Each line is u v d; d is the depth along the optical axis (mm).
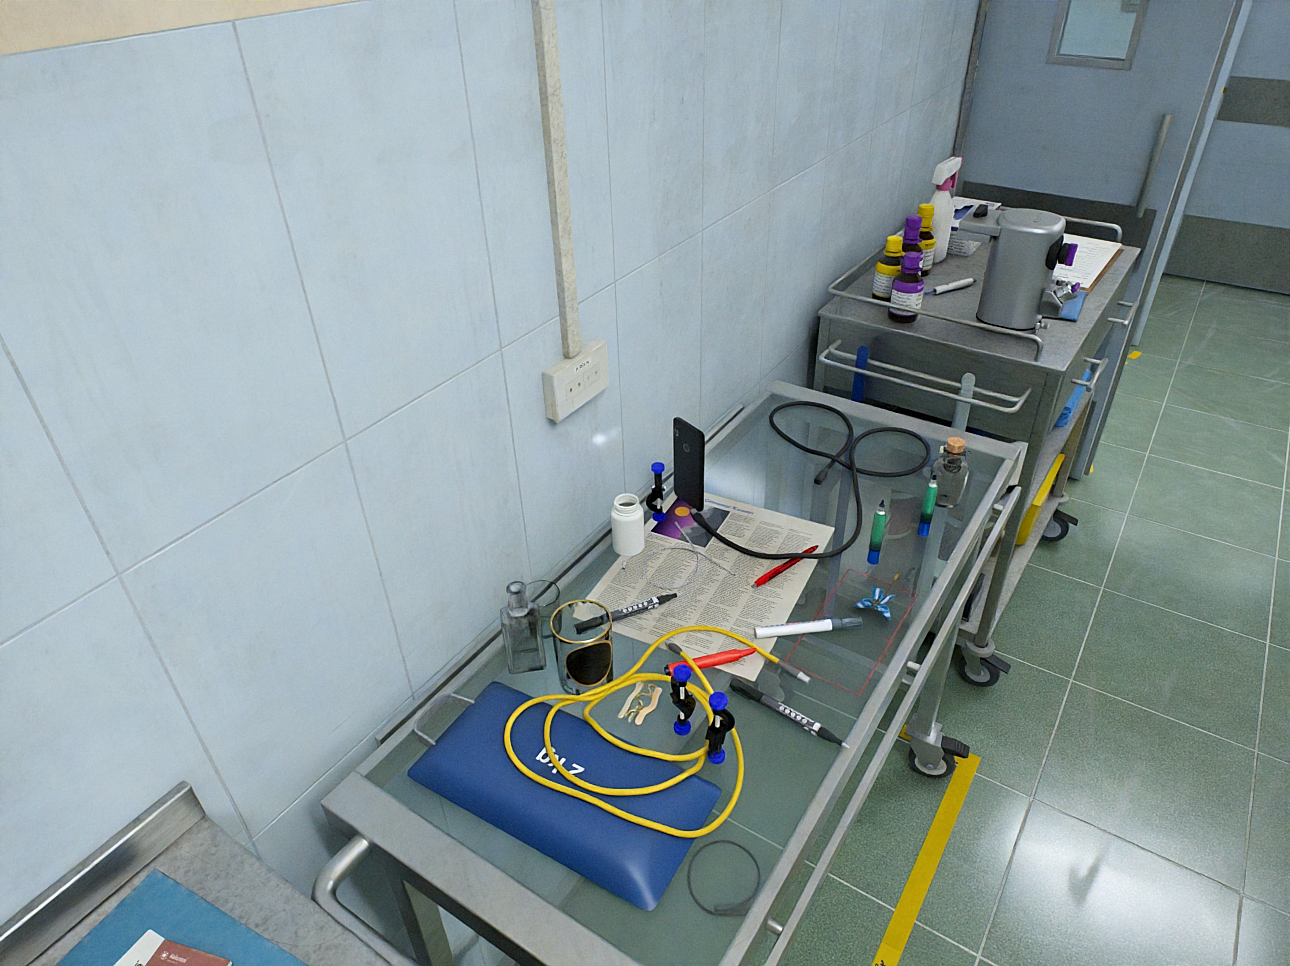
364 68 804
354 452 935
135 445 728
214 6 677
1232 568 2492
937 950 1639
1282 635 2275
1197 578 2462
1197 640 2268
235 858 855
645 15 1130
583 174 1121
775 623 1156
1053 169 2447
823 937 1664
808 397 1646
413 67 849
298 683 968
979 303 1771
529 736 967
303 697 981
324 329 854
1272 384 3346
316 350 853
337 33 770
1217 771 1943
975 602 2121
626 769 929
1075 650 2250
